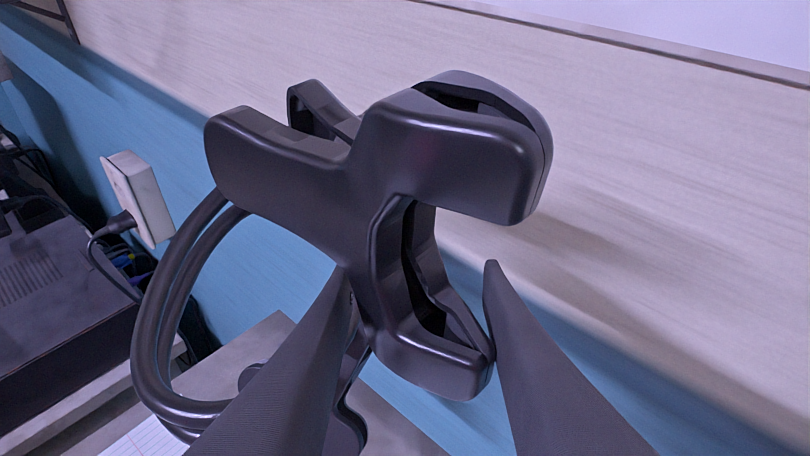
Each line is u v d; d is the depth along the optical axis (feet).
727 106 0.486
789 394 0.578
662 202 0.582
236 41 1.104
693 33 0.466
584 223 0.675
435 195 0.266
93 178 3.263
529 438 0.256
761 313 0.558
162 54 1.440
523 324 0.324
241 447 0.224
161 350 0.627
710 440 0.693
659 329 0.668
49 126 3.603
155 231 2.230
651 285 0.645
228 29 1.104
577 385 0.262
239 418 0.243
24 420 2.167
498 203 0.252
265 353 1.619
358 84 0.875
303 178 0.350
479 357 0.352
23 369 2.075
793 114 0.450
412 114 0.248
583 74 0.577
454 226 0.872
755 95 0.465
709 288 0.590
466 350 0.355
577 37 0.562
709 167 0.526
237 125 0.370
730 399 0.639
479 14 0.637
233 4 1.041
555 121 0.633
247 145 0.367
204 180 1.691
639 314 0.680
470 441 1.212
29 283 2.458
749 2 0.424
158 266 0.650
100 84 2.070
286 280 1.582
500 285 0.380
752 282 0.549
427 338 0.362
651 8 0.482
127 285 2.419
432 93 0.304
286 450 0.229
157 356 0.618
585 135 0.612
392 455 1.336
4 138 4.404
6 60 3.662
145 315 0.598
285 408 0.251
